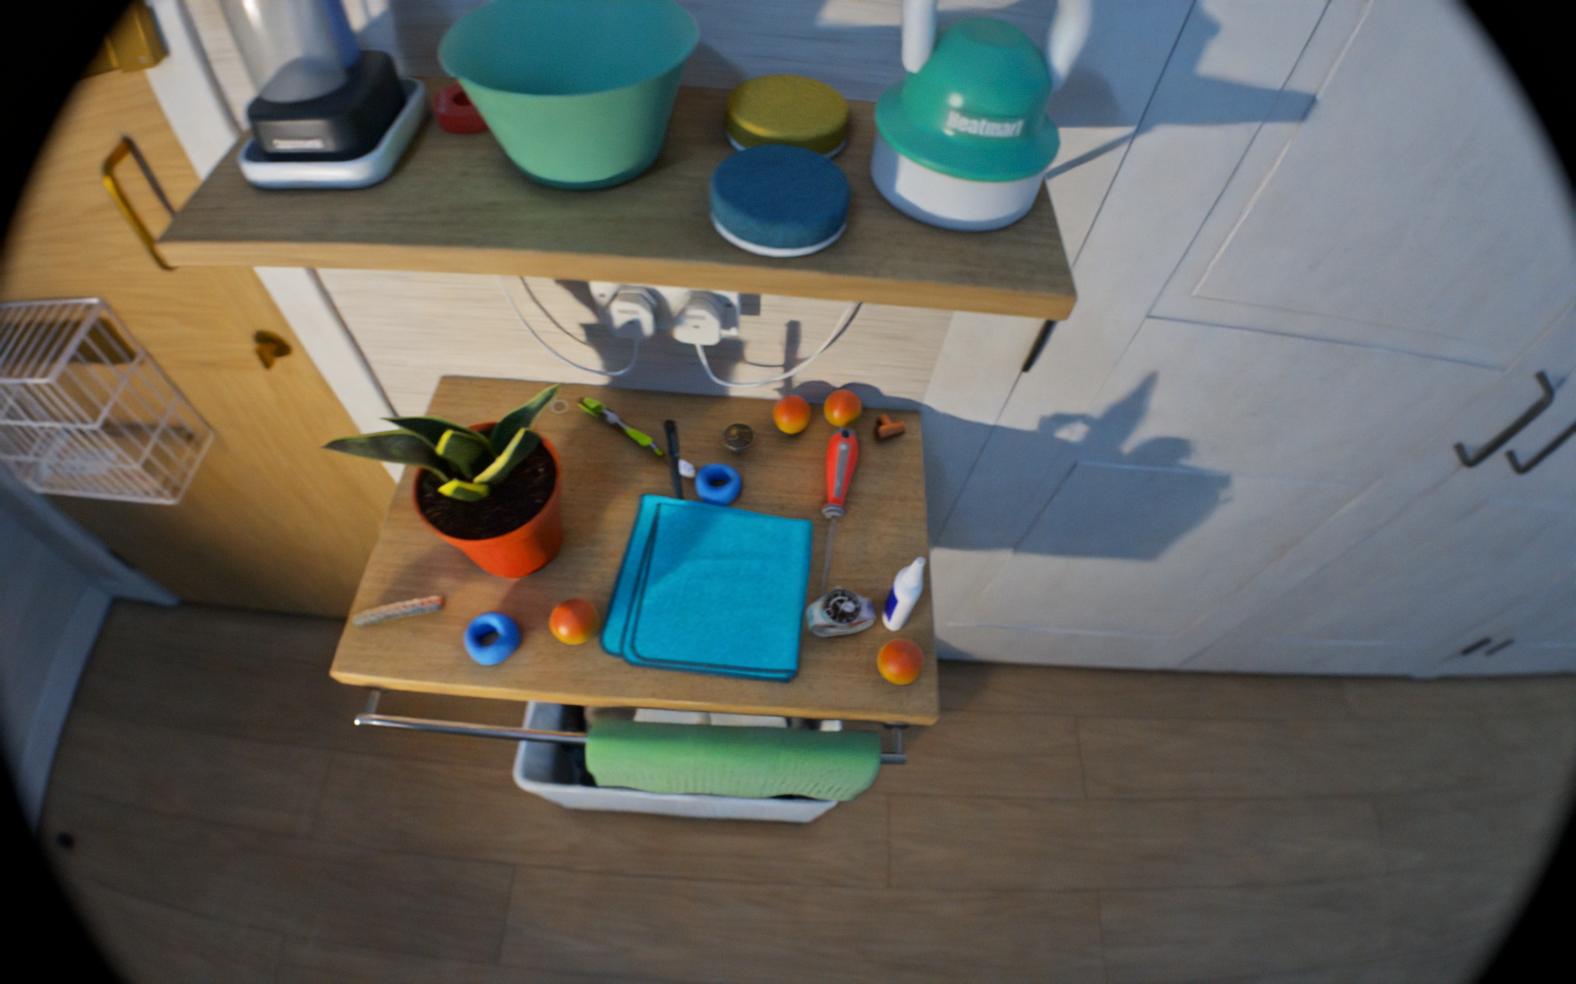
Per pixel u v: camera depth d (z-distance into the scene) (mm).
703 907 1386
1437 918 1424
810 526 795
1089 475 1023
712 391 890
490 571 732
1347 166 587
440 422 642
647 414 868
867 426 883
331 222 431
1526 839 1519
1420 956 1378
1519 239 621
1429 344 766
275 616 1622
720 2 507
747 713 710
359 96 426
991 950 1378
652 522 786
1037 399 885
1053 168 614
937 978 1345
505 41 450
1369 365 798
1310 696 1710
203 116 559
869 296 447
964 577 1316
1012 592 1366
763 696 697
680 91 534
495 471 606
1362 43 492
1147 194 633
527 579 743
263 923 1282
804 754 686
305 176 436
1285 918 1428
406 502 780
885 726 719
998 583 1335
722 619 731
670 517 787
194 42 505
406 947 1295
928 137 428
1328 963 1377
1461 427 881
